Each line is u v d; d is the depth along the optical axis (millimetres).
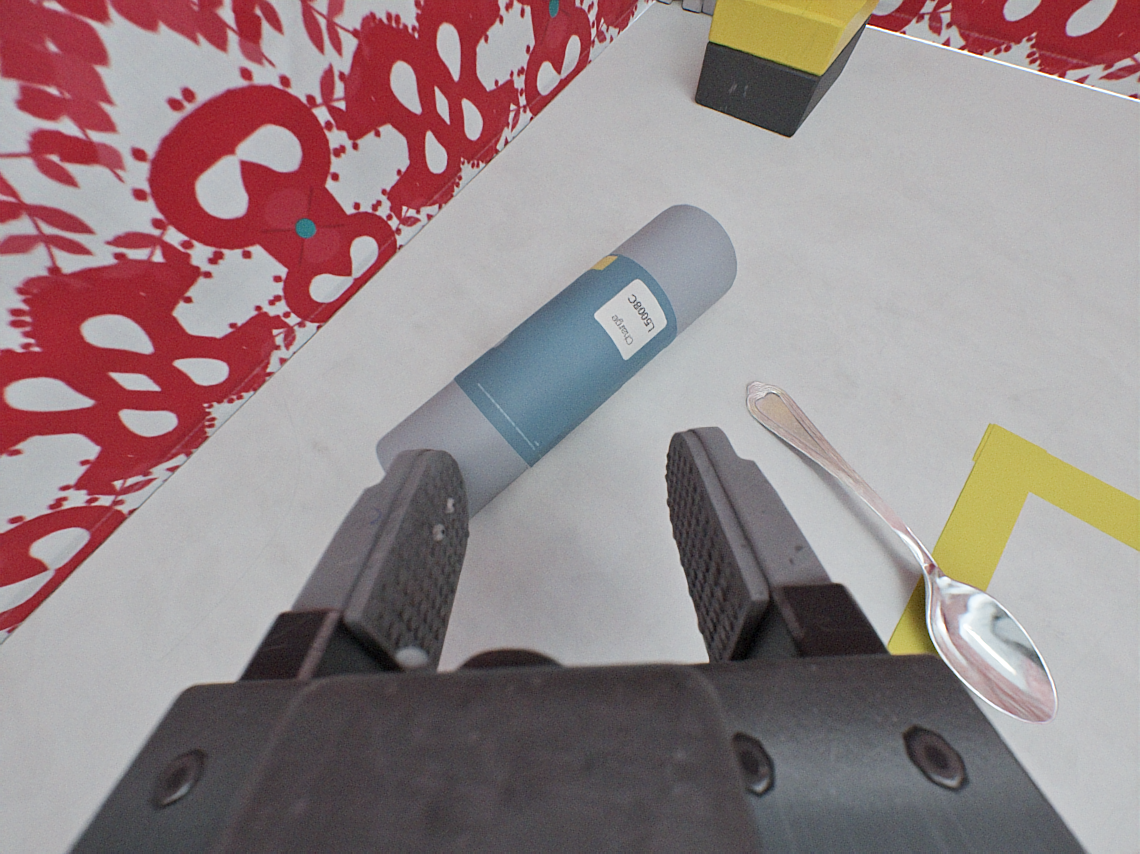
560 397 138
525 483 172
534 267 211
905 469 158
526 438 137
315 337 209
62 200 116
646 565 156
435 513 92
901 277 187
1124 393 160
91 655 165
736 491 72
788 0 182
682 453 91
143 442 172
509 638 152
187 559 175
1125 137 202
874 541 151
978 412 163
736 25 197
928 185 204
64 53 102
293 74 143
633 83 253
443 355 198
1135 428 155
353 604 62
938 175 205
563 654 148
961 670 130
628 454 171
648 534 159
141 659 162
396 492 81
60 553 170
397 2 156
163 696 157
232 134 138
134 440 169
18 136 104
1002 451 157
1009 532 147
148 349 154
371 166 185
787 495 159
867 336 179
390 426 187
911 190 204
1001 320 175
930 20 232
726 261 153
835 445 164
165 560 176
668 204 216
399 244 223
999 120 214
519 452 138
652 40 266
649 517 162
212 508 182
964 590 136
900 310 182
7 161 105
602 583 155
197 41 120
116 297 138
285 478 184
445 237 224
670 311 148
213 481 187
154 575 174
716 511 70
